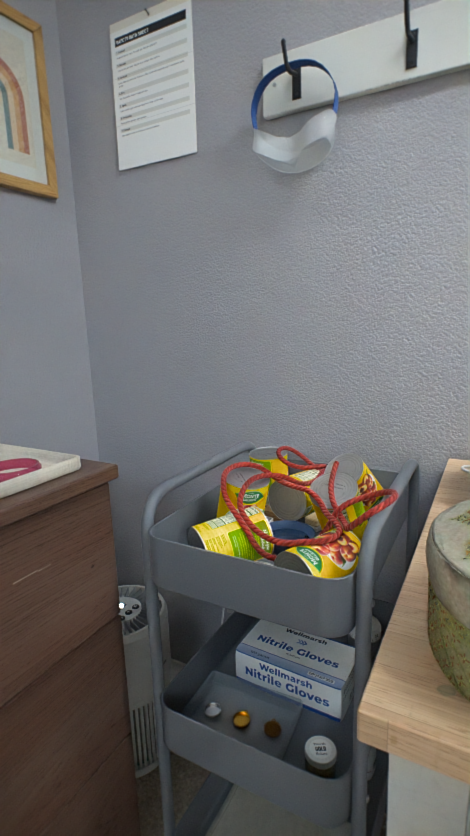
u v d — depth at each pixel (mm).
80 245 1209
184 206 1041
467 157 771
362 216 867
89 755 696
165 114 1014
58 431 1197
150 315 1144
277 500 817
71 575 641
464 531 357
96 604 687
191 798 1028
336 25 827
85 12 1068
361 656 554
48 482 618
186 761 1115
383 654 369
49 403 1167
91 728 695
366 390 925
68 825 668
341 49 814
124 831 781
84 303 1241
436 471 890
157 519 1263
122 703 753
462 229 794
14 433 1087
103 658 707
